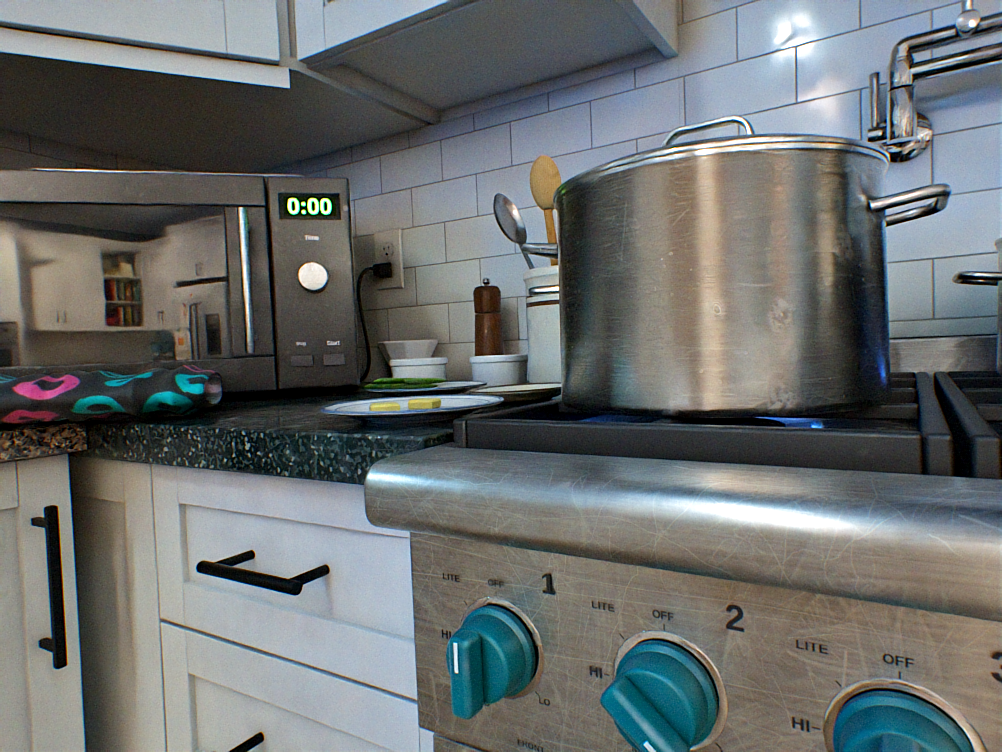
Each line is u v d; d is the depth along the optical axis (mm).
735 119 490
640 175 416
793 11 891
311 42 929
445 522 364
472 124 1174
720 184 395
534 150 1111
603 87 1039
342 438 494
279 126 1202
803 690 308
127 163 1352
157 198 874
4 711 667
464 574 409
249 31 925
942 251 817
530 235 1124
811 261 396
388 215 1291
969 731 273
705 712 319
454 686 362
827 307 399
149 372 662
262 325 908
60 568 667
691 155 398
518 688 382
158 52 893
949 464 312
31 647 680
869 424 638
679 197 404
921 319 833
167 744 714
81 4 845
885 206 411
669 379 412
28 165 1203
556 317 872
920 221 828
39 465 687
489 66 1029
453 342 1224
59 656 666
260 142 1287
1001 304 629
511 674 366
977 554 236
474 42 947
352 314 935
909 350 805
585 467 353
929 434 316
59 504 703
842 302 403
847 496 269
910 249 835
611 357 438
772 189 392
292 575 603
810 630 304
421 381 883
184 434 602
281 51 964
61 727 703
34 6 826
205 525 671
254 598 631
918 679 283
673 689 313
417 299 1264
